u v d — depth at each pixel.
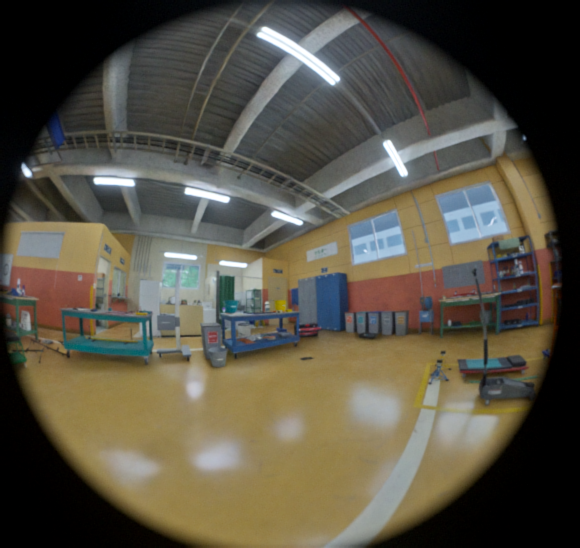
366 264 4.380
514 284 0.904
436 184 2.461
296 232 6.709
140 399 0.864
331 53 0.796
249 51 0.808
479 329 1.640
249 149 3.302
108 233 2.704
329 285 4.879
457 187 1.985
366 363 1.936
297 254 6.979
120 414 0.564
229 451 0.597
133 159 2.110
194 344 3.086
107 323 2.871
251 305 6.883
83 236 1.951
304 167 4.092
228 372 1.880
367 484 0.280
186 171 2.965
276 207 4.662
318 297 5.211
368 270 4.319
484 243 1.620
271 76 1.147
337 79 0.929
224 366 2.076
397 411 0.797
